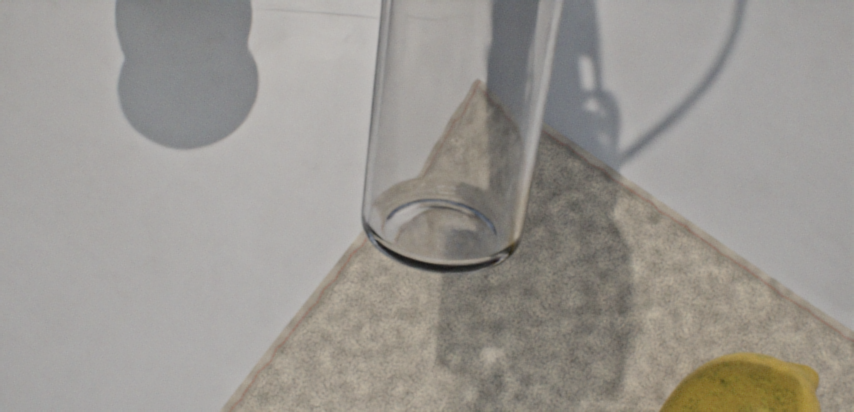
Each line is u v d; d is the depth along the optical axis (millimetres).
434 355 674
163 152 713
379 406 666
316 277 692
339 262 690
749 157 715
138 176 709
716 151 716
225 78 728
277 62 731
